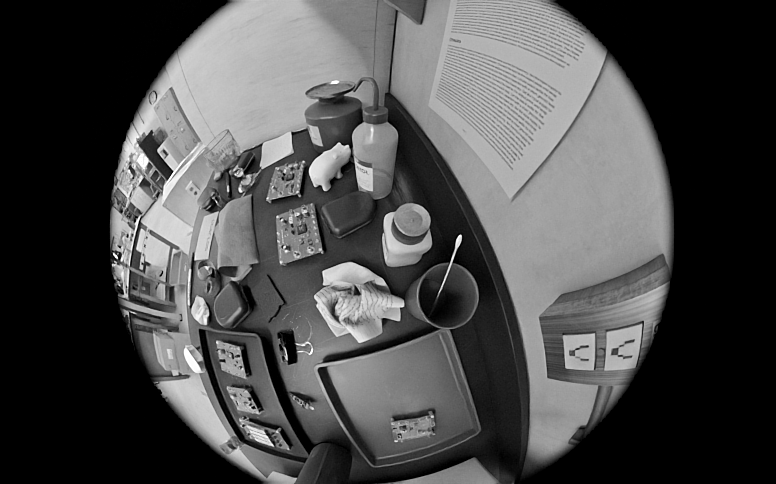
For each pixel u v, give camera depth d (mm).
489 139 147
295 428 110
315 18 123
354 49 239
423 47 170
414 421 140
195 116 158
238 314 173
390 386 180
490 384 174
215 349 145
